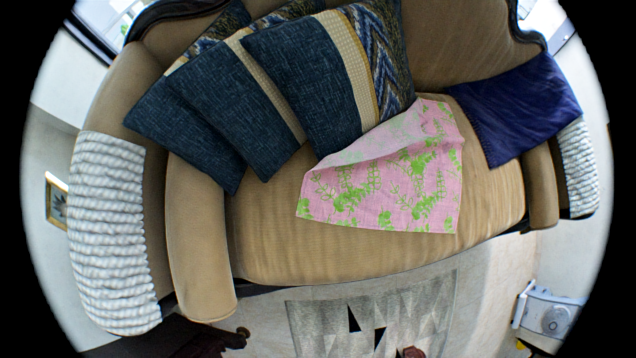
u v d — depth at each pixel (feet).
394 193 1.147
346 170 1.202
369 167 1.189
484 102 1.250
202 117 0.838
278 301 2.325
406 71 1.019
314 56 0.724
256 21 0.672
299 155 1.270
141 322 0.377
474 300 1.901
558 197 0.588
